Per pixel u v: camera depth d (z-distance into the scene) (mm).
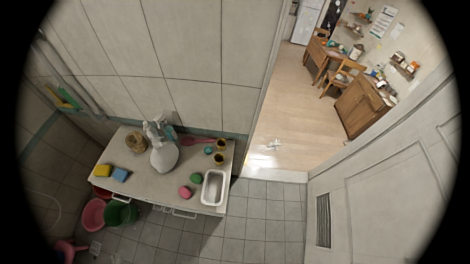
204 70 490
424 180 383
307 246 1061
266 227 1201
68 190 921
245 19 342
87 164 1147
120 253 917
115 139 790
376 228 537
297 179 1514
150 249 989
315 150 1777
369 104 1563
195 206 621
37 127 656
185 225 1155
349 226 720
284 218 1258
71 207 933
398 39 1338
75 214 965
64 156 896
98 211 1088
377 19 1641
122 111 750
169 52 439
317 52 2459
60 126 848
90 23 339
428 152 392
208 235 1125
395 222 451
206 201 637
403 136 536
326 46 2432
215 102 621
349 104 1960
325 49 2286
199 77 518
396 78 1430
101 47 418
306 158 1694
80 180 1059
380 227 517
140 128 860
